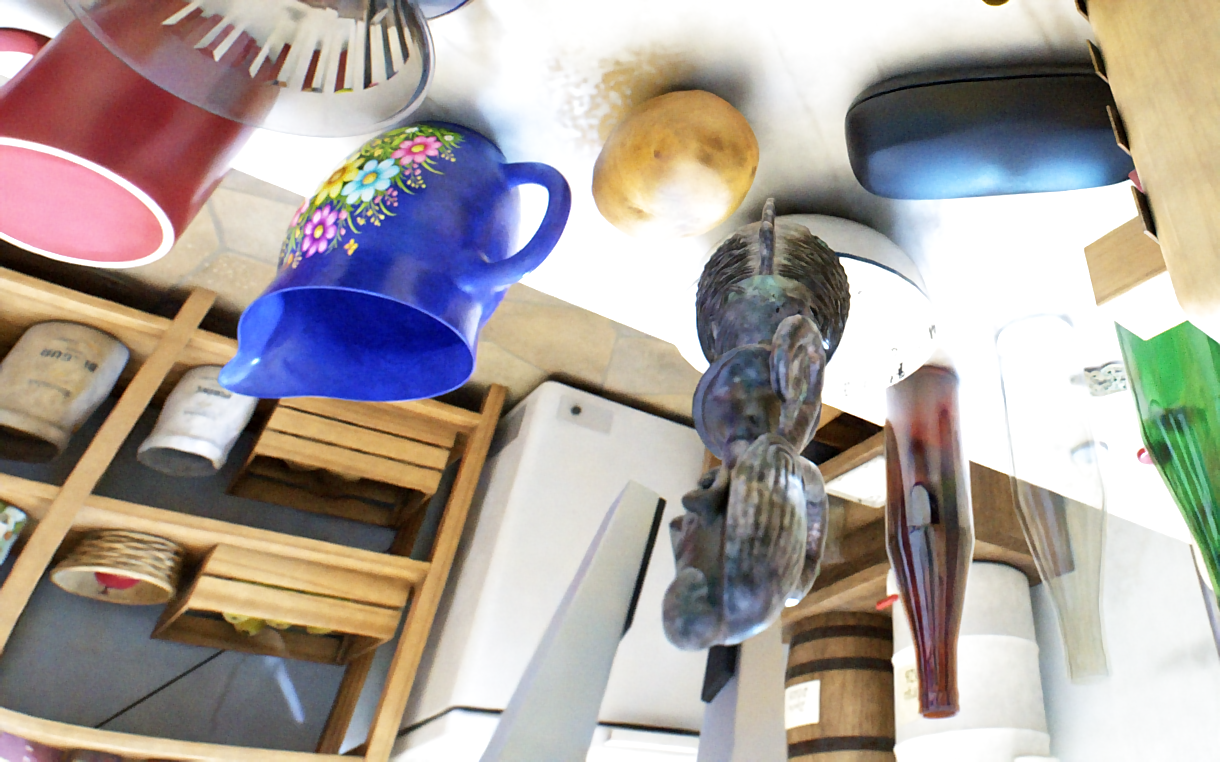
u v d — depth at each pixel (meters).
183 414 1.826
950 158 0.412
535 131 0.446
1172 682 1.599
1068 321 0.610
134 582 1.668
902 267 0.468
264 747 1.869
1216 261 0.243
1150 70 0.302
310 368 0.396
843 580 1.892
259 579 1.746
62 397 1.691
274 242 1.804
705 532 0.132
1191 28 0.298
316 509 2.128
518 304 2.016
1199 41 0.292
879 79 0.435
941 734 1.539
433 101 0.427
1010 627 1.686
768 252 0.271
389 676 1.783
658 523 0.156
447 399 2.317
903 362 0.535
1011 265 0.557
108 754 1.471
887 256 0.464
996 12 0.409
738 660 0.140
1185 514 0.899
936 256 0.545
